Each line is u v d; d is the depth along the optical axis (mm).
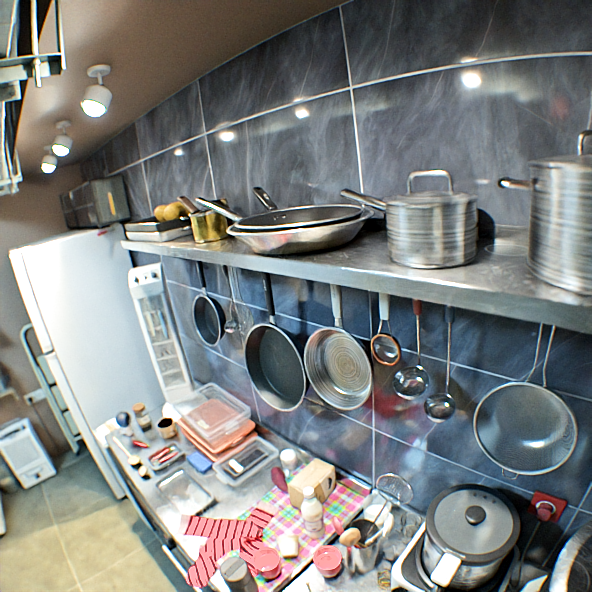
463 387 742
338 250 631
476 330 679
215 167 1124
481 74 496
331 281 555
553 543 652
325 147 792
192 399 1682
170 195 1416
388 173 704
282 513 1104
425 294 442
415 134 629
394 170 691
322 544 970
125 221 1932
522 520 710
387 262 524
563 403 483
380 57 611
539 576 679
